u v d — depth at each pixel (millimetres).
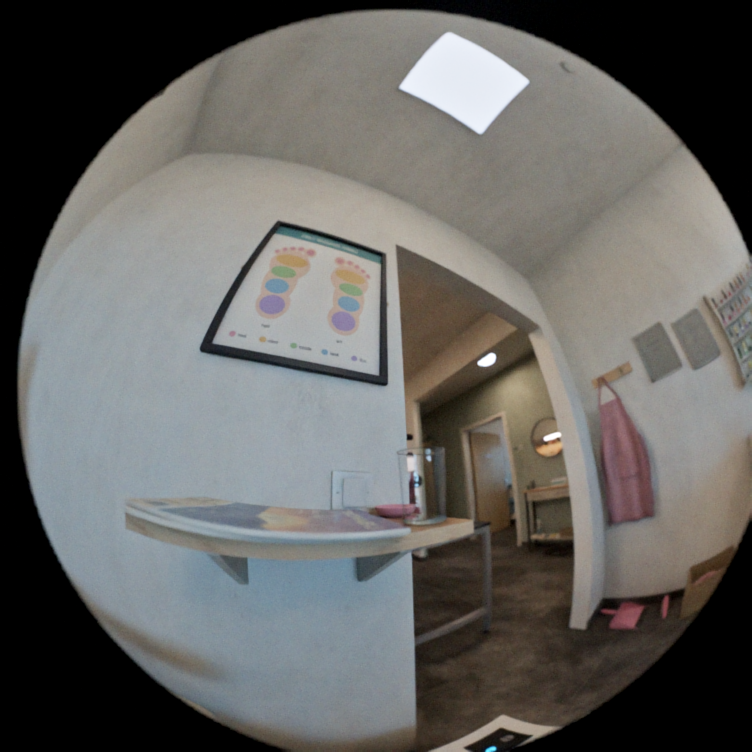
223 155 653
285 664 177
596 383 1179
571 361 1394
